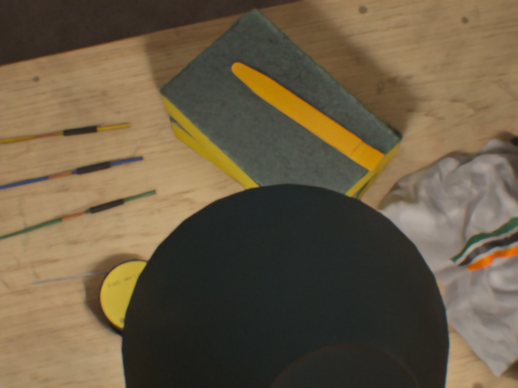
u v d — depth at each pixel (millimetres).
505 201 781
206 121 784
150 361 441
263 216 450
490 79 875
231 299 395
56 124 863
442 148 857
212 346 386
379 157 770
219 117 784
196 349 396
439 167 829
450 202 802
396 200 809
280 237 424
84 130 856
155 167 852
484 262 819
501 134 860
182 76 794
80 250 831
